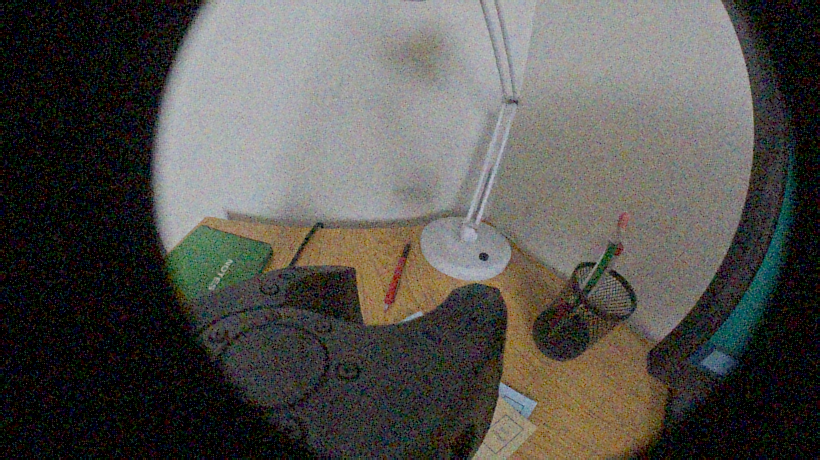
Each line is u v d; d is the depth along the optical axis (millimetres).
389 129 269
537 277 232
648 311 111
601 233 229
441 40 253
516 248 309
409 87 261
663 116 134
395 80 242
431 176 350
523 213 388
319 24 114
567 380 62
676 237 111
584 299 90
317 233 183
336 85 186
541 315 141
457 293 61
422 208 362
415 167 323
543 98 344
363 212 286
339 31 144
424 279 190
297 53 114
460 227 309
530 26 343
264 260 77
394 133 277
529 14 324
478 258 234
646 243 155
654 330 82
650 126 157
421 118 296
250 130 97
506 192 441
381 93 238
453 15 238
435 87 288
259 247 80
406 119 281
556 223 312
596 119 244
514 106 256
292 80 130
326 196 232
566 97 294
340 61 172
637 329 111
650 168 162
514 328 137
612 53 188
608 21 169
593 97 243
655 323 88
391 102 254
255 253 69
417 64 251
